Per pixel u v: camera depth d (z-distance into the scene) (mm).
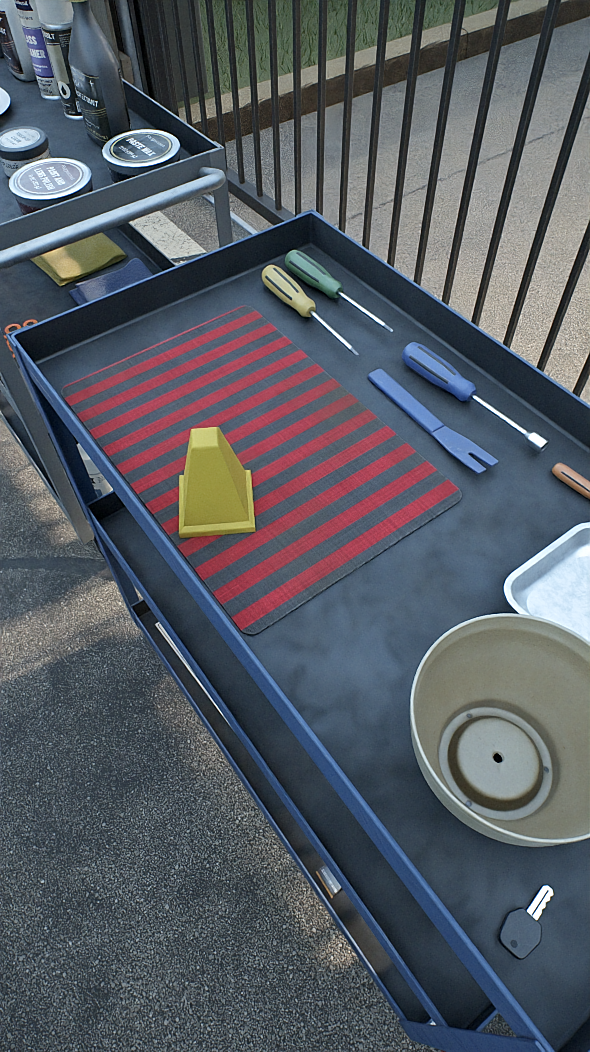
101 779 1331
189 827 1276
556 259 2353
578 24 3651
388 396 802
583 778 507
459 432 768
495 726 551
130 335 880
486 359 813
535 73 1281
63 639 1513
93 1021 1102
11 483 1786
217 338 869
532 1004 454
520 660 544
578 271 1422
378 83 1615
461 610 633
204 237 2468
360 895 792
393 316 895
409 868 461
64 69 1188
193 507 662
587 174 2697
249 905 1198
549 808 509
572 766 521
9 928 1182
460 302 2217
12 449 1859
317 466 738
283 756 890
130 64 2515
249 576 656
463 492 716
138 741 1374
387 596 643
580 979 462
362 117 3026
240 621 627
